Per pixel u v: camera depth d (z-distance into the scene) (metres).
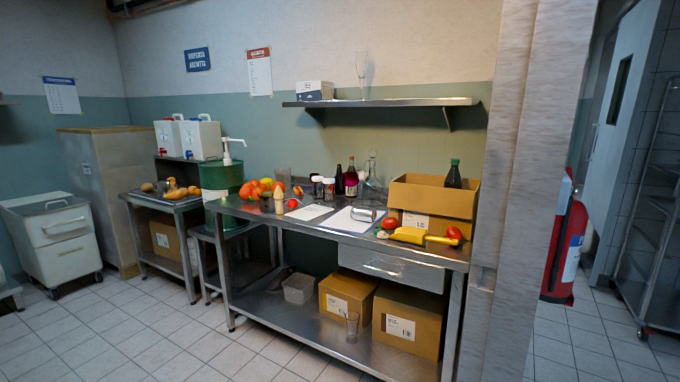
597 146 2.833
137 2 2.438
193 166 2.688
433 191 1.187
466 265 1.016
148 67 2.669
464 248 1.116
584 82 4.307
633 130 2.052
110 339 1.887
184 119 2.589
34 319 2.072
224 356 1.752
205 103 2.403
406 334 1.460
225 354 1.766
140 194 2.244
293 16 1.813
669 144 2.031
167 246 2.413
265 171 2.249
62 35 2.509
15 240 2.321
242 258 2.563
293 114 1.990
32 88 2.401
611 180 2.254
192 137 2.188
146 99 2.805
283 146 2.101
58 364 1.703
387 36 1.563
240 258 2.549
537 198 0.607
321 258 2.176
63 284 2.487
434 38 1.454
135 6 2.554
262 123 2.148
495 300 0.700
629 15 2.463
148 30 2.543
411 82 1.558
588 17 0.505
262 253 2.497
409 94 1.578
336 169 1.924
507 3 0.568
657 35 1.891
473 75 1.409
